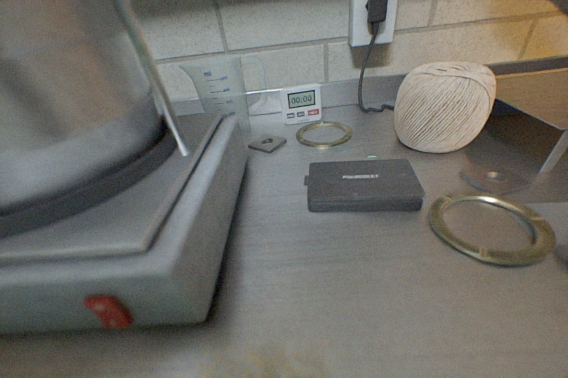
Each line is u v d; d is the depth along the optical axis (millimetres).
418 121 328
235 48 498
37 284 152
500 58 514
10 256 153
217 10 459
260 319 196
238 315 200
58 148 161
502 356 161
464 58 514
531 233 233
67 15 151
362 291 205
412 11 463
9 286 154
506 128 393
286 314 197
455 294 196
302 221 277
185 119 315
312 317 193
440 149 343
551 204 258
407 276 212
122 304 169
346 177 296
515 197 272
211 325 196
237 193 305
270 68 522
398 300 196
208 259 202
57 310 173
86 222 170
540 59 493
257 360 173
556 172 297
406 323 183
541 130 377
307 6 456
